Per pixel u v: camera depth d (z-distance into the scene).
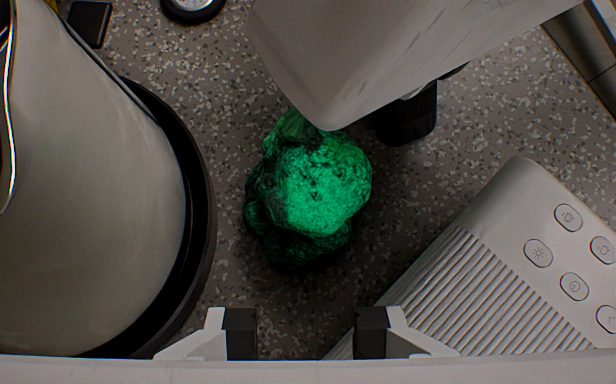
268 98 0.420
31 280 0.253
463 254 0.298
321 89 0.161
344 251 0.363
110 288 0.305
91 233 0.267
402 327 0.201
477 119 0.410
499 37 0.203
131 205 0.296
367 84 0.155
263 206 0.355
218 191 0.406
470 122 0.410
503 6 0.170
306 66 0.161
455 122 0.411
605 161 0.400
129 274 0.314
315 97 0.164
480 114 0.411
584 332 0.285
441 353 0.184
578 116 0.408
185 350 0.186
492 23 0.179
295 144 0.332
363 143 0.410
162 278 0.351
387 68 0.152
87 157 0.253
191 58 0.430
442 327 0.289
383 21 0.142
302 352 0.379
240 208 0.403
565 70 0.416
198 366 0.164
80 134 0.246
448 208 0.397
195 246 0.378
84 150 0.250
